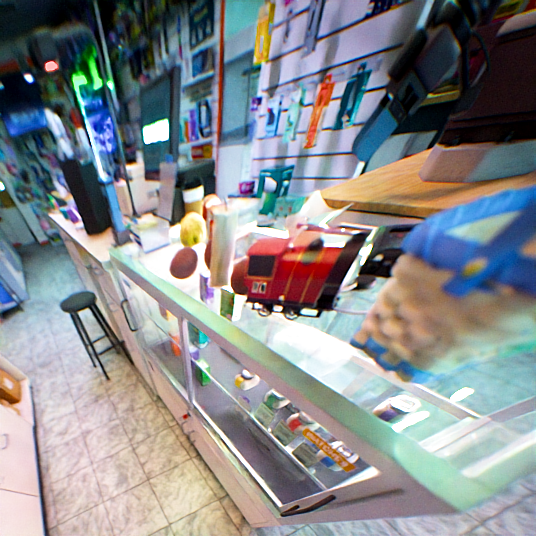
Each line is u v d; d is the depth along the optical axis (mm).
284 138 1359
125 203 1027
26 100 3638
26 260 4723
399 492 218
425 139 3262
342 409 231
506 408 378
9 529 887
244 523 1005
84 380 1864
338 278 241
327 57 1123
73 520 1172
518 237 121
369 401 1074
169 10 2145
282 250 251
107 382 1788
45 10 3101
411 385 478
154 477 1224
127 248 729
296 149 1428
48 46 636
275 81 1351
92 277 1472
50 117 2091
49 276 3744
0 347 2541
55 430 1588
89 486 1271
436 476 179
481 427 418
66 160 793
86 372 1925
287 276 267
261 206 1641
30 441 1390
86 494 1245
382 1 857
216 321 370
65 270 3763
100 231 968
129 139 3710
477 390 1150
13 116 3691
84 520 1160
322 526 940
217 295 1052
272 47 1286
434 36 282
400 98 324
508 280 131
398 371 218
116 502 1183
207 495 1110
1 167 4146
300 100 1211
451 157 428
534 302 129
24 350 2384
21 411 1638
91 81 4036
